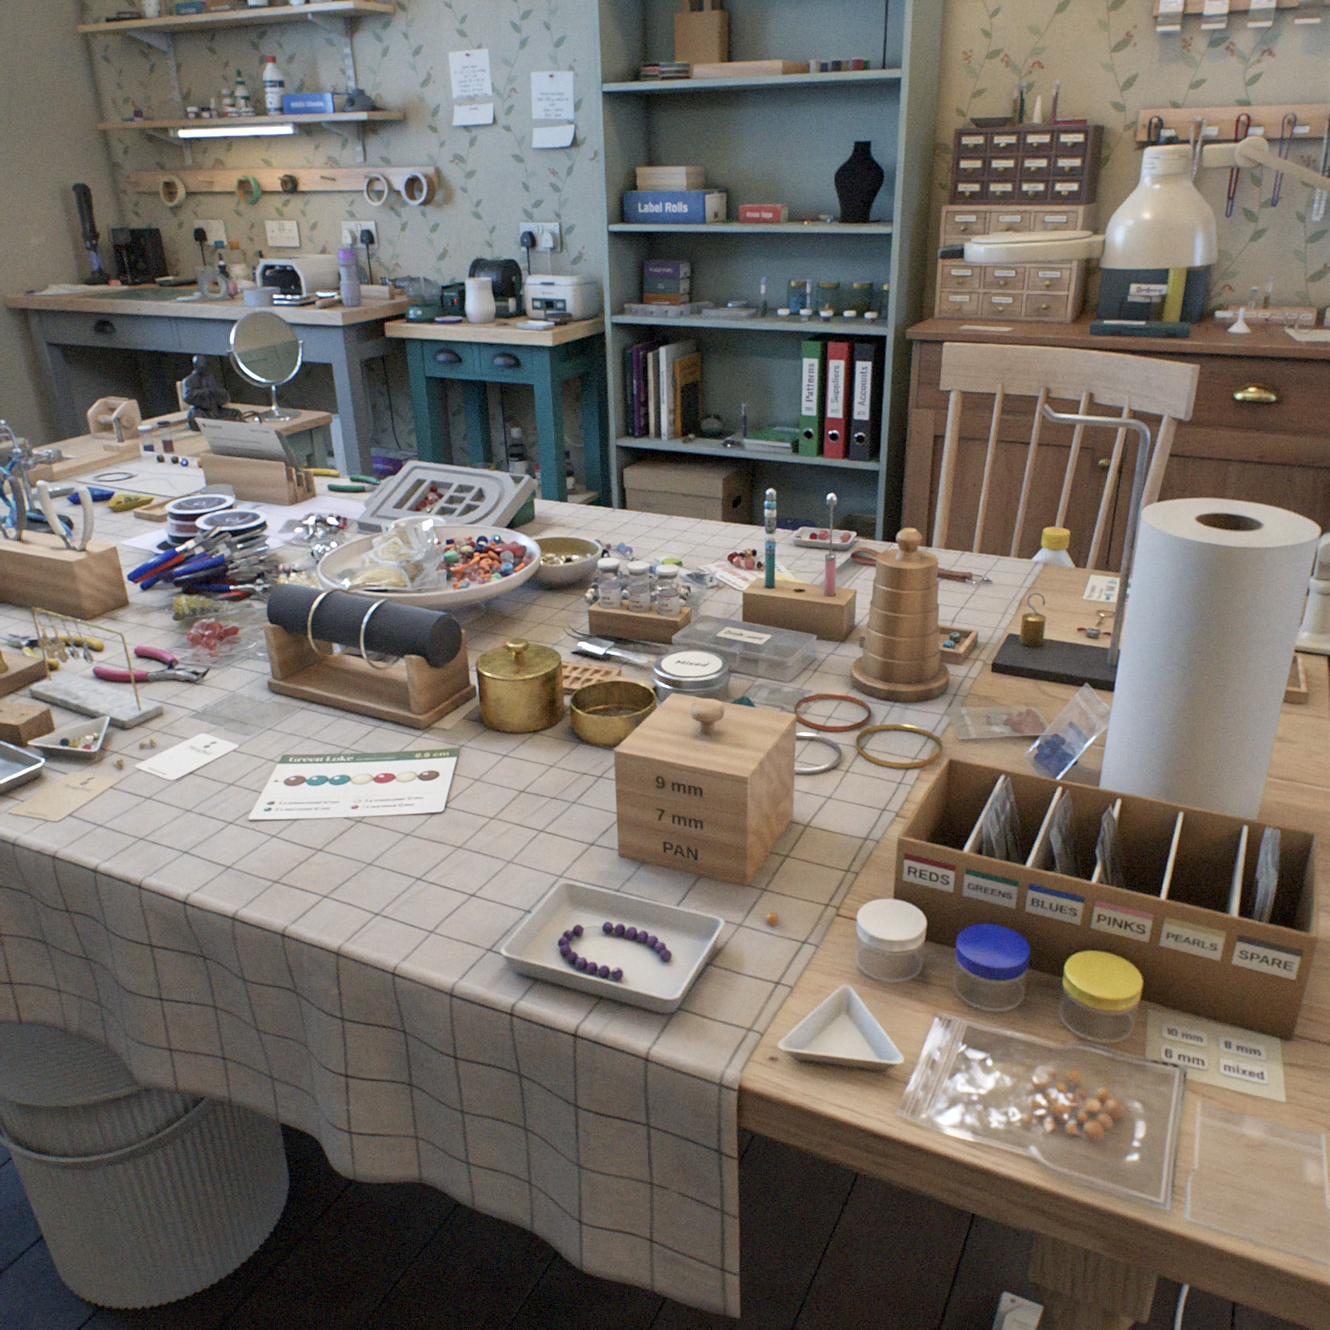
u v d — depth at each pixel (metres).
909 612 1.042
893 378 3.084
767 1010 0.687
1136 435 2.725
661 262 3.408
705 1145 0.660
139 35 3.929
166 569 1.336
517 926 0.767
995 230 2.883
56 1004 0.947
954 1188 0.595
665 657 1.092
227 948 0.799
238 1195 1.368
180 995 0.853
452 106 3.656
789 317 3.247
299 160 3.988
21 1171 1.296
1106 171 2.925
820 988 0.707
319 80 3.833
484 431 3.932
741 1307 1.336
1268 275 2.790
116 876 0.834
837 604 1.177
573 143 3.525
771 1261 1.391
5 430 4.165
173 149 4.211
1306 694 1.064
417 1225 1.447
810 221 3.115
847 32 3.046
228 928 0.790
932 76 2.945
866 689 1.074
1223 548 0.744
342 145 3.889
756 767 0.779
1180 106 2.804
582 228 3.617
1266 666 0.775
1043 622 1.138
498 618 1.275
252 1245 1.413
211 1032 0.859
